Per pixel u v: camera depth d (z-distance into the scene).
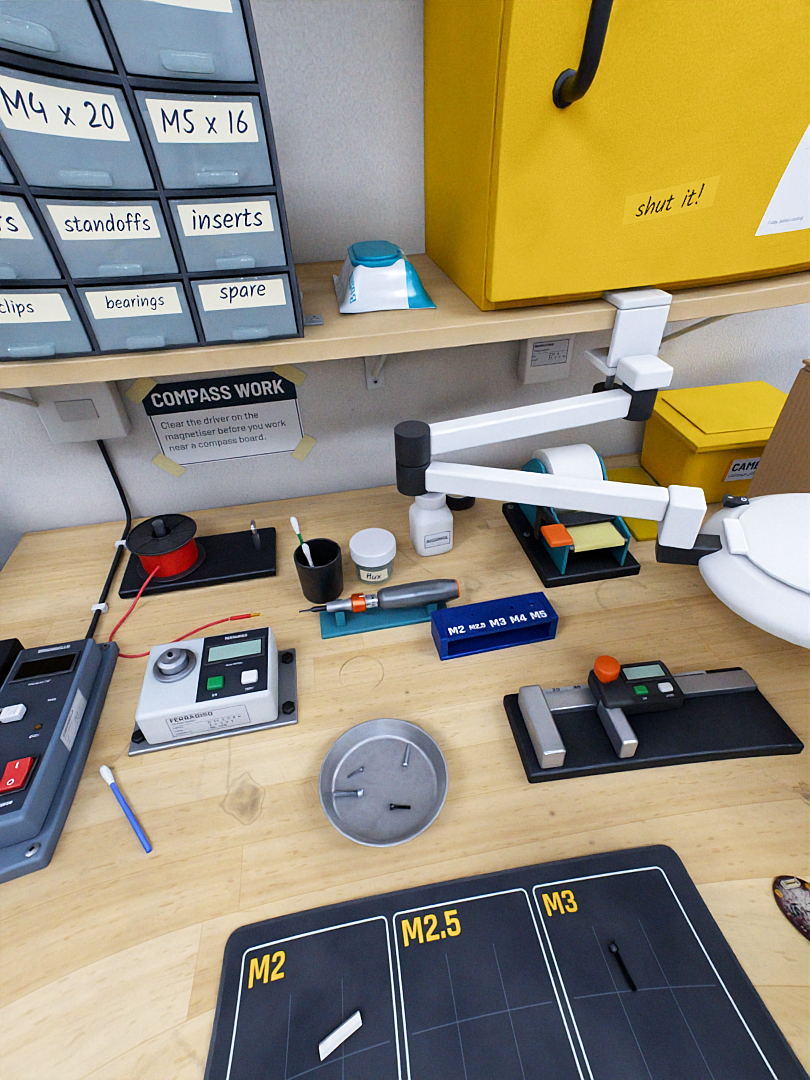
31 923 0.430
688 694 0.520
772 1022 0.380
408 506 0.810
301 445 0.793
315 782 0.491
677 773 0.487
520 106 0.393
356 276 0.496
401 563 0.711
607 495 0.431
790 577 0.391
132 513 0.812
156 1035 0.382
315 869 0.438
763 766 0.492
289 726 0.534
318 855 0.445
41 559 0.747
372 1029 0.370
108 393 0.676
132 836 0.464
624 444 0.897
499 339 0.478
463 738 0.517
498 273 0.454
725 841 0.447
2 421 0.705
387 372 0.753
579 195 0.431
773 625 0.384
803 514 0.441
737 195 0.455
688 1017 0.376
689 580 0.670
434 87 0.544
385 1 0.550
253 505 0.827
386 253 0.504
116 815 0.478
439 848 0.445
